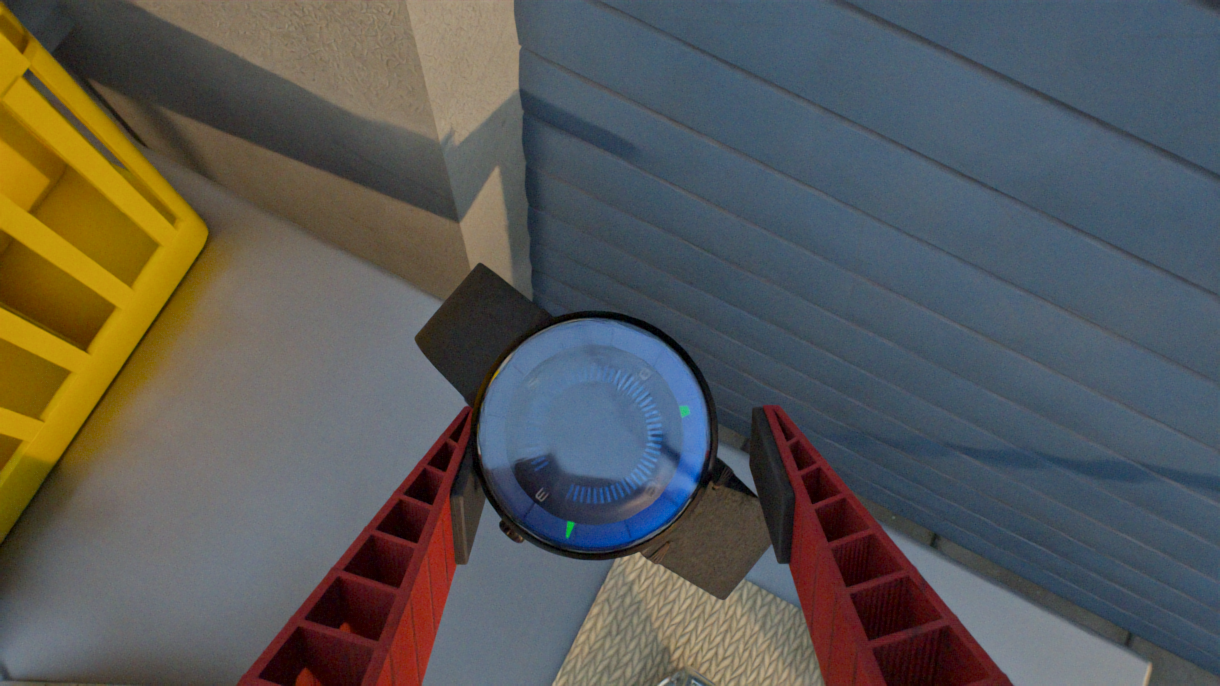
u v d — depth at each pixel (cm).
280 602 44.0
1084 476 80.5
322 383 47.4
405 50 47.0
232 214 49.8
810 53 47.3
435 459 14.2
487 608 44.6
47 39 66.4
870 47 45.1
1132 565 95.5
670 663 44.2
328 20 48.1
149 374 46.8
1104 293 54.0
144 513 44.7
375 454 46.5
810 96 51.0
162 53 65.3
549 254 95.0
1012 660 45.8
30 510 44.4
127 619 43.2
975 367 70.8
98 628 43.0
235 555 44.5
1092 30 37.8
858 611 10.7
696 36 50.9
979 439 84.2
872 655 9.5
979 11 39.7
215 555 44.4
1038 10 38.2
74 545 44.1
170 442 45.9
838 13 44.3
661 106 59.1
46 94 70.0
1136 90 39.5
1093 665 46.0
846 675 10.0
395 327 48.6
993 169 48.9
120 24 64.1
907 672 10.0
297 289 48.8
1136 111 40.7
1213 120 39.0
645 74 56.2
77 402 44.1
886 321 71.0
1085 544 97.5
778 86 52.3
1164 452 68.7
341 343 48.1
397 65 49.0
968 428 83.3
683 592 45.3
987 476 92.0
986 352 68.2
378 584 10.8
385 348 48.2
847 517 12.7
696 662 44.3
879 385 84.2
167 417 46.2
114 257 47.9
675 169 65.4
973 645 9.6
